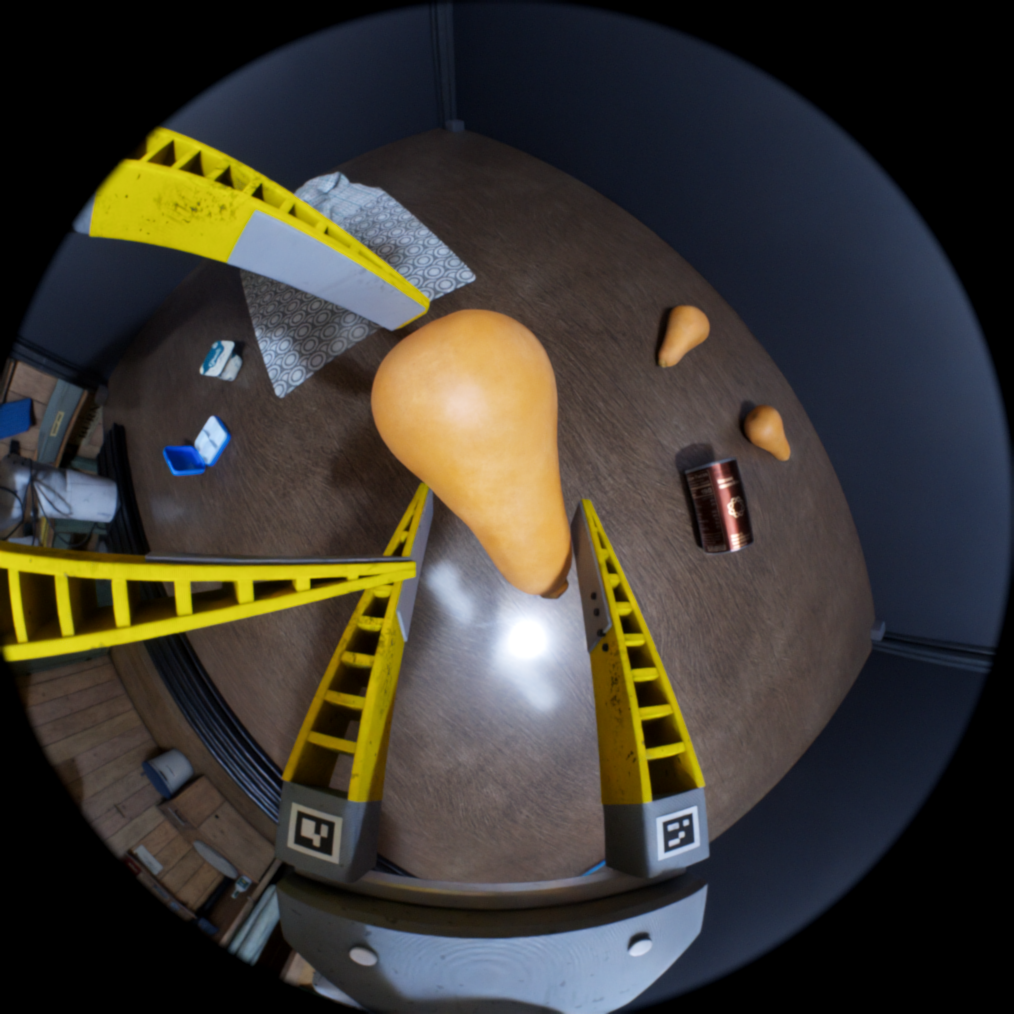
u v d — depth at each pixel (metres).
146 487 0.386
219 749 0.320
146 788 0.658
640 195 0.395
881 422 0.271
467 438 0.096
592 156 0.377
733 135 0.145
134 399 0.396
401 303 0.082
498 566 0.132
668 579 0.406
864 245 0.118
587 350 0.425
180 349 0.407
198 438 0.383
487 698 0.388
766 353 0.443
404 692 0.385
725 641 0.402
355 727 0.377
